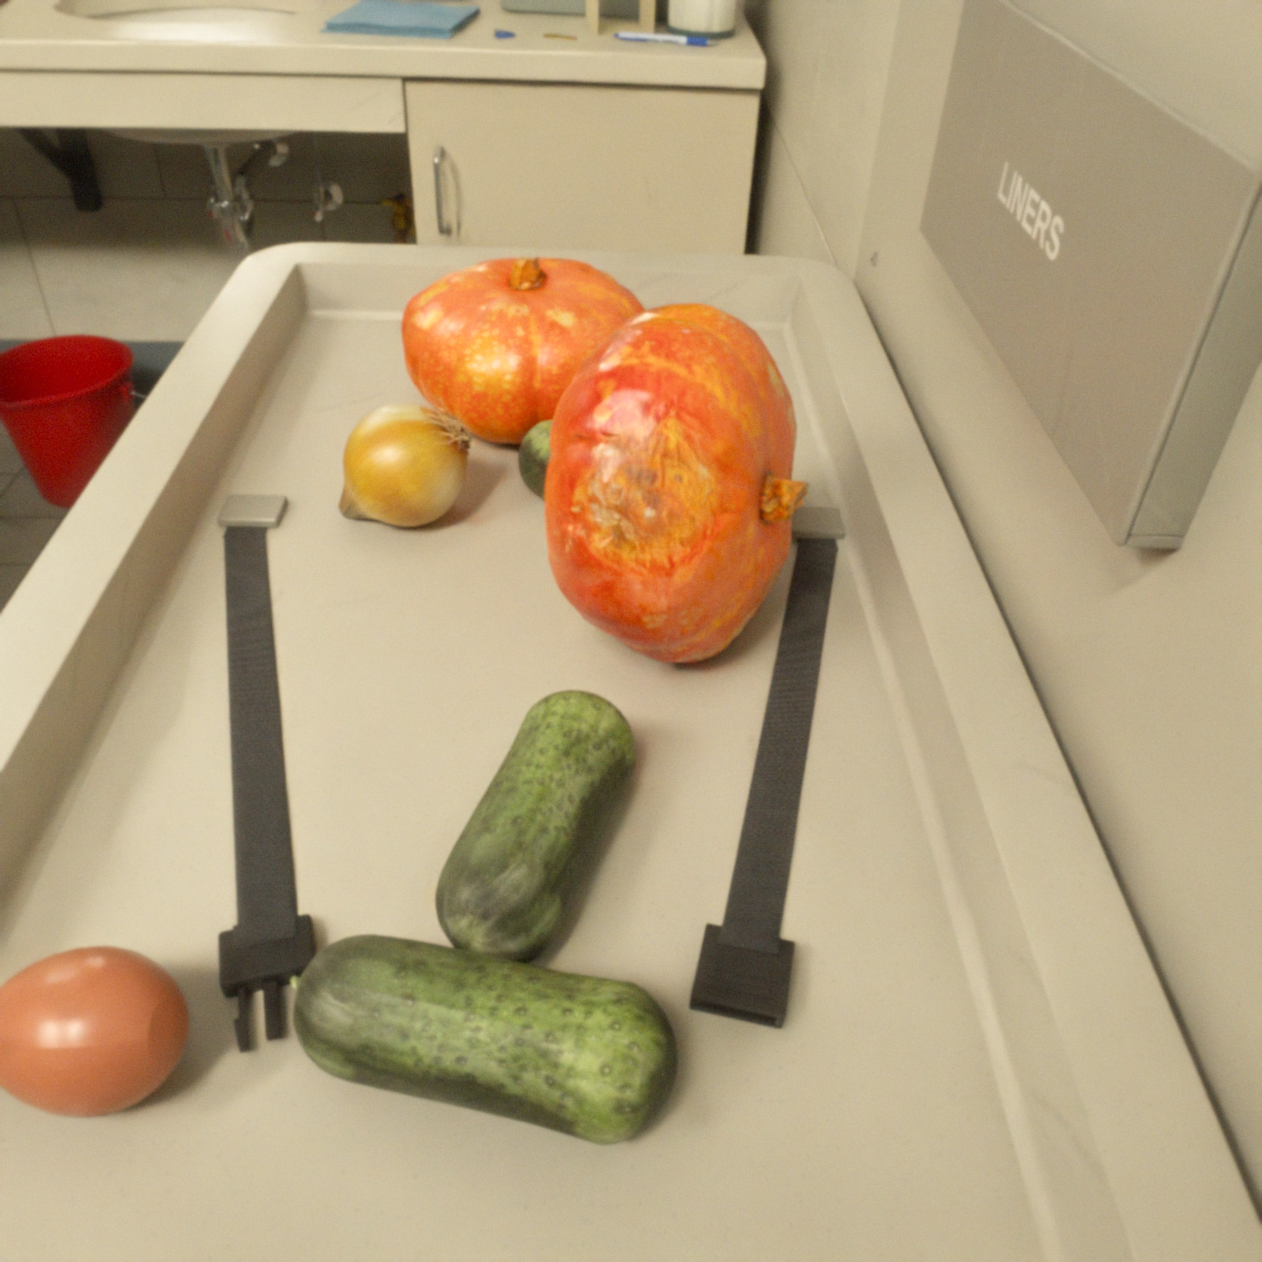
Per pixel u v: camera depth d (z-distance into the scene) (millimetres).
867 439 707
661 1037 379
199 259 2202
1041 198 480
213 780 521
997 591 598
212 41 1434
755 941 449
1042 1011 400
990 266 543
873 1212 378
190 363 753
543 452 683
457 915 421
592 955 455
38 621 535
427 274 910
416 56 1448
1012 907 432
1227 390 366
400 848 494
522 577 654
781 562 586
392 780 526
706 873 490
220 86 1476
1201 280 350
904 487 663
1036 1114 398
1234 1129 364
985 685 526
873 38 1005
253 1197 374
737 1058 422
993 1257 368
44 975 373
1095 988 399
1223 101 381
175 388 724
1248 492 366
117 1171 378
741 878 488
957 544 618
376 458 639
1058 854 447
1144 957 410
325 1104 401
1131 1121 360
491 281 749
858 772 542
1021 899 429
